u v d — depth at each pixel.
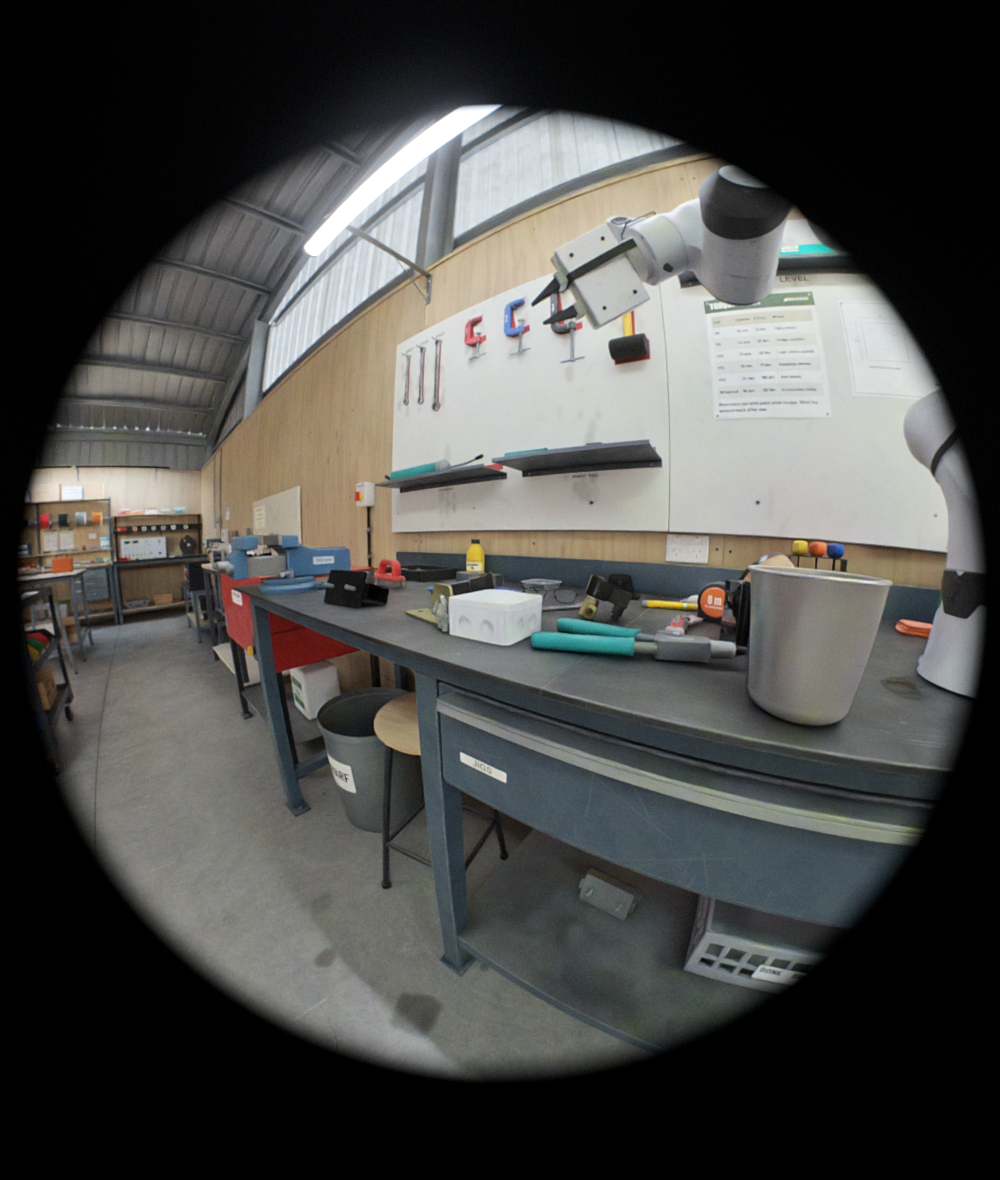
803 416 0.637
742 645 0.455
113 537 3.753
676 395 0.813
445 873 0.575
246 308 2.896
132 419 3.654
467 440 1.247
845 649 0.200
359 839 1.071
